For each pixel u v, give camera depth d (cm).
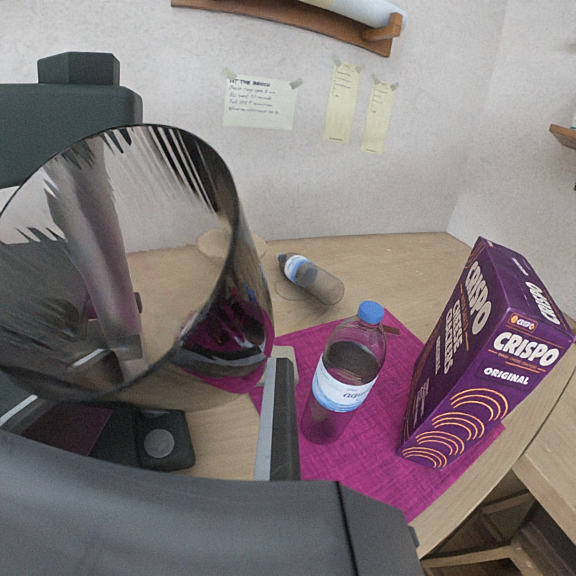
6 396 9.9
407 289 55.9
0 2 17.6
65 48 26.8
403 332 43.7
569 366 39.2
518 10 46.7
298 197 63.6
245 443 25.6
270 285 50.5
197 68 38.9
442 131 69.3
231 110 46.1
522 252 70.0
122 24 28.9
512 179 68.6
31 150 7.7
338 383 19.5
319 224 70.7
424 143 69.3
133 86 36.0
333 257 63.3
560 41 40.9
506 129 65.7
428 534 18.1
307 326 42.6
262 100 47.3
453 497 21.2
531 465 23.6
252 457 24.4
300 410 29.8
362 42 44.8
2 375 10.7
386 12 35.7
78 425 6.5
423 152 71.1
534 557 28.1
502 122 66.2
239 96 45.1
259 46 40.5
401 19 35.8
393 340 41.4
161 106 40.3
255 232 64.2
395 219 81.6
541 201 61.2
